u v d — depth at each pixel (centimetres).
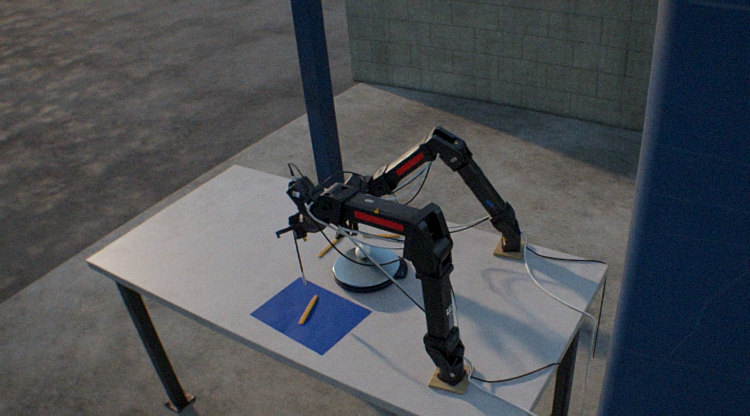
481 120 460.8
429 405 142.0
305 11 301.2
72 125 494.1
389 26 495.2
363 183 182.3
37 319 281.3
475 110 477.2
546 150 417.1
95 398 239.1
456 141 174.6
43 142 466.9
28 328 275.6
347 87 529.9
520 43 449.3
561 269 183.8
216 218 212.7
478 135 438.8
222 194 226.9
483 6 446.5
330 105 339.1
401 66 511.7
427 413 140.1
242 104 508.7
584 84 442.9
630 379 15.6
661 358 14.8
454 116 468.3
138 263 191.0
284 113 486.6
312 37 309.4
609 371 16.1
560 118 461.9
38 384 244.9
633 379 15.6
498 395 144.1
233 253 194.5
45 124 500.8
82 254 328.3
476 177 175.9
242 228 206.7
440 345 138.7
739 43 10.1
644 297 14.0
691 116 11.2
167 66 617.3
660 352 14.7
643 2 389.3
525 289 176.5
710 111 11.0
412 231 121.6
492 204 180.7
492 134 439.8
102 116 507.0
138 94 548.8
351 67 575.7
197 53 650.0
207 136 456.4
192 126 474.7
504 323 164.9
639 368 15.3
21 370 251.8
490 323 165.1
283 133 453.6
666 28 10.7
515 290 176.3
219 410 235.4
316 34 311.4
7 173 421.6
